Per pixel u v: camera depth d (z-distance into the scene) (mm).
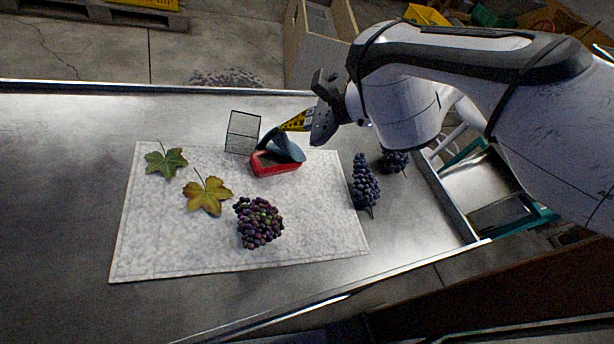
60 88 659
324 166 780
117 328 444
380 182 821
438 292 980
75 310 440
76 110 641
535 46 199
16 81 616
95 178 567
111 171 586
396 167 803
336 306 1433
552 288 669
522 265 725
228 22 2633
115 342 434
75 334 425
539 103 191
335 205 715
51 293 443
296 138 815
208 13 2613
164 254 523
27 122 589
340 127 908
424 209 815
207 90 798
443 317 969
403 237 731
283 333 1285
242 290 534
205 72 2133
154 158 628
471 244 700
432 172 870
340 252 642
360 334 1391
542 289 688
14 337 402
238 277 545
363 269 641
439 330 990
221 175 659
